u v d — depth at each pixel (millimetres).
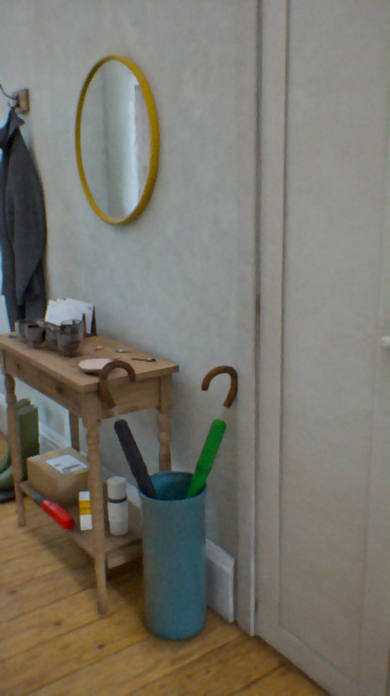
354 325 1534
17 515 2809
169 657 1960
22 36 2749
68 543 2586
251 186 1711
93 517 2068
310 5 1492
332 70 1470
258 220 1733
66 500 2464
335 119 1485
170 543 1943
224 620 2120
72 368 2080
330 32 1458
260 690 1828
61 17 2444
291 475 1801
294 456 1778
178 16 1874
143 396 2081
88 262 2578
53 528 2699
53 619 2139
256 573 1989
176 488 2109
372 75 1386
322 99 1506
